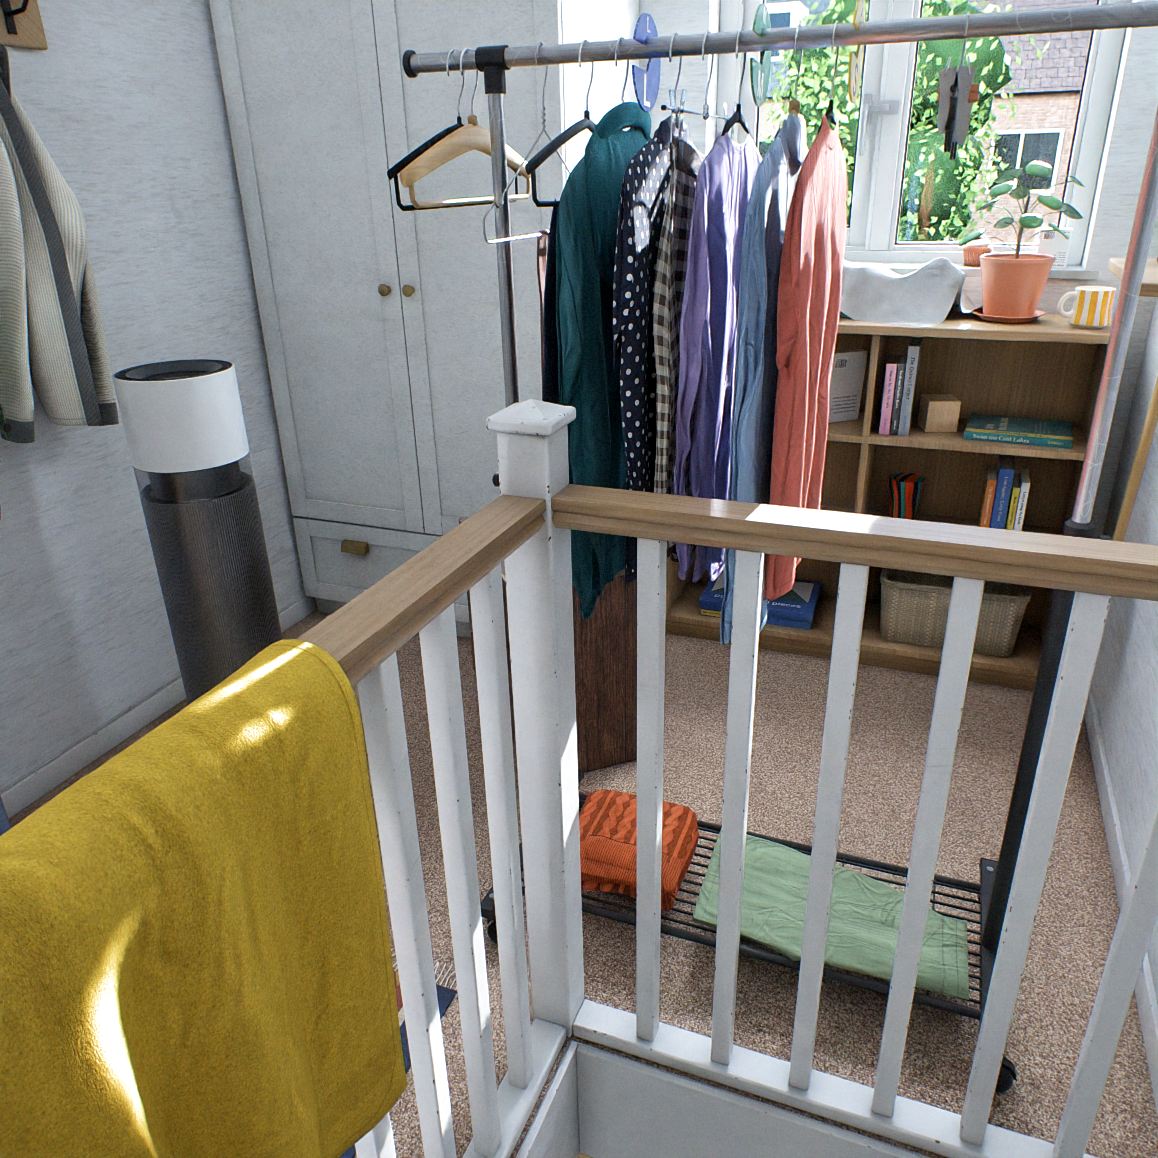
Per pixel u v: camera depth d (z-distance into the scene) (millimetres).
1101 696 2279
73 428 2140
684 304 1144
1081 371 2405
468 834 1105
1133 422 2360
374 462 2689
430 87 2199
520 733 1319
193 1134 674
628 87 2470
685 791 2145
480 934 1179
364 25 2192
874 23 1122
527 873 1425
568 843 1398
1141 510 2130
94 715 2303
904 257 2567
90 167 2092
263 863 692
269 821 691
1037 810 1095
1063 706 1034
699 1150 1509
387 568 2827
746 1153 1470
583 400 1277
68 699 2225
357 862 799
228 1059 662
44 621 2136
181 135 2317
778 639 2737
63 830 557
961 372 2512
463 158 2237
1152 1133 1373
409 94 2225
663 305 1166
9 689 2075
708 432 1254
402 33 2174
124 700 2385
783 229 1172
